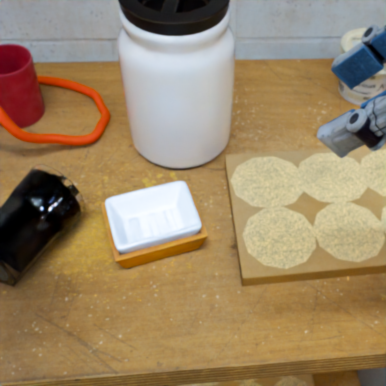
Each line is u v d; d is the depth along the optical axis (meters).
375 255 0.771
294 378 1.362
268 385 1.346
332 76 1.060
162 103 0.778
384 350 0.699
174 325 0.703
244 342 0.694
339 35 1.101
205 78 0.765
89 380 0.657
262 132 0.946
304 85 1.037
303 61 1.086
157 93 0.768
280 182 0.847
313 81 1.047
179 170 0.876
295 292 0.746
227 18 0.761
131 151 0.896
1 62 0.908
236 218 0.797
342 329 0.715
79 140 0.875
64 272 0.742
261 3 1.035
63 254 0.761
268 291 0.744
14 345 0.672
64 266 0.748
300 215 0.808
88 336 0.686
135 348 0.679
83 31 1.032
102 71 1.025
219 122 0.841
